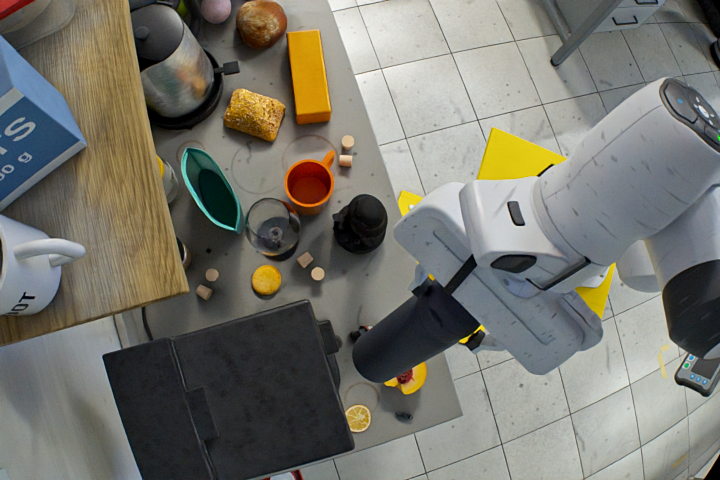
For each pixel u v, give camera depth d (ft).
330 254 2.969
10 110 0.953
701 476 5.293
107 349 2.435
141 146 1.330
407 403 2.871
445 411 2.877
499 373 5.858
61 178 1.302
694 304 0.954
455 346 5.873
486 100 6.357
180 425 1.762
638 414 5.884
